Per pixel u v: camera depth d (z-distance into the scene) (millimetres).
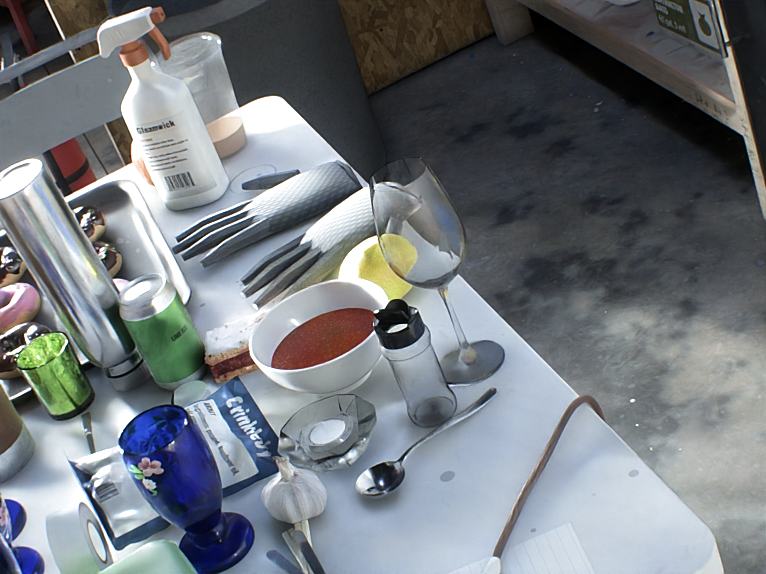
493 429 1456
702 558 1231
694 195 3027
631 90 3453
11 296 1939
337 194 1892
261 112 2201
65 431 1701
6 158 2650
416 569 1336
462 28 3881
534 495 1362
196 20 3122
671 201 3037
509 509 1359
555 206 3166
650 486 1321
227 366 1667
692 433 2474
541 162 3328
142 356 1670
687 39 2996
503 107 3589
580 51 3691
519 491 1373
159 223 2029
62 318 1662
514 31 3843
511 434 1441
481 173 3376
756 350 2584
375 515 1413
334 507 1442
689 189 3050
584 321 2817
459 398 1512
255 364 1668
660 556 1249
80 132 2680
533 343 2816
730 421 2465
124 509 1485
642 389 2606
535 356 1526
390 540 1378
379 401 1552
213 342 1672
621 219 3046
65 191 3674
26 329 1844
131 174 2182
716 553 1242
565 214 3129
